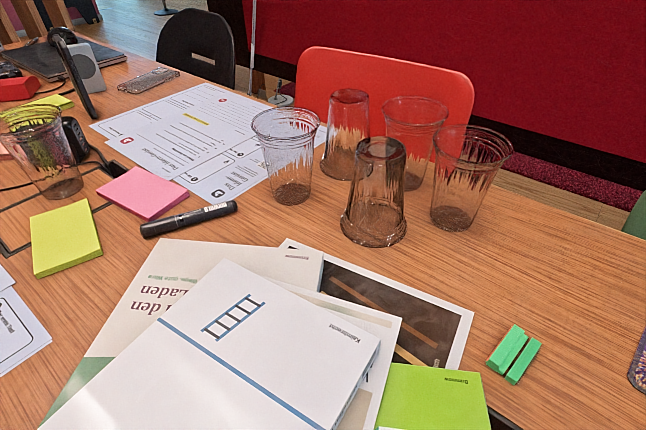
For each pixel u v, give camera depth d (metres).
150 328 0.348
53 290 0.449
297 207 0.562
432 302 0.427
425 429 0.301
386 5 1.544
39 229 0.518
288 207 0.563
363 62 0.840
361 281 0.451
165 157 0.672
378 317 0.375
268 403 0.294
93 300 0.437
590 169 1.378
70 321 0.416
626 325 0.402
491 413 0.336
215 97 0.869
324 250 0.494
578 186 1.529
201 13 1.179
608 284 0.444
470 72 1.468
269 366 0.317
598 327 0.401
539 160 1.575
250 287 0.381
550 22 1.225
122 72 1.009
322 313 0.356
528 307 0.421
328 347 0.329
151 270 0.435
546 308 0.420
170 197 0.569
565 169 1.527
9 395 0.355
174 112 0.814
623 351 0.380
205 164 0.654
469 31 1.394
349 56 0.849
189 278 0.425
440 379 0.331
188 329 0.346
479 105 1.512
